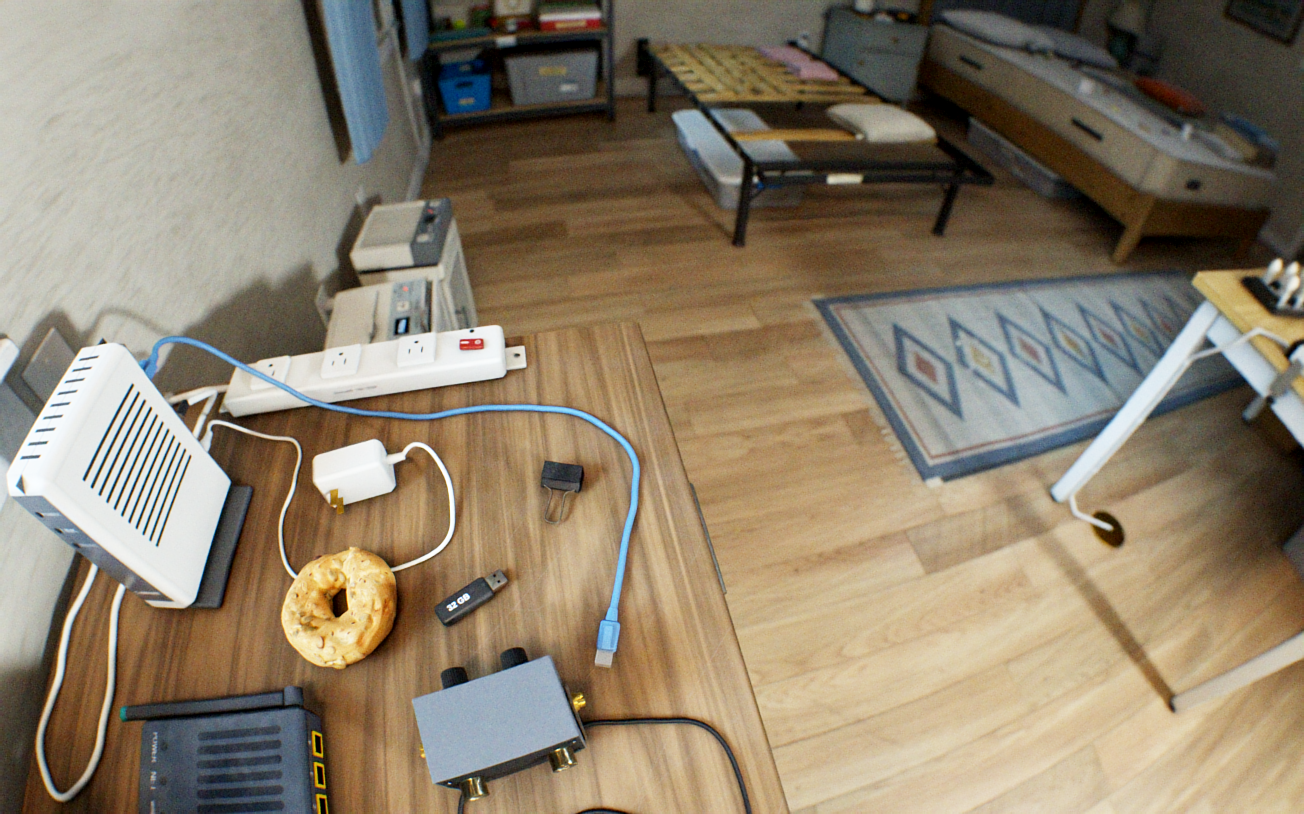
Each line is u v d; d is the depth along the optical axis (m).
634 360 0.562
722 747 0.321
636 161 2.566
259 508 0.432
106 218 0.477
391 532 0.424
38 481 0.225
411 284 1.061
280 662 0.343
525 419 0.509
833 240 2.119
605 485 0.462
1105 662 0.976
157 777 0.245
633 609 0.388
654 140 2.753
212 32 0.682
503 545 0.421
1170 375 0.905
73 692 0.294
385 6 1.691
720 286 1.886
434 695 0.282
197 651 0.339
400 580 0.397
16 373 0.340
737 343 1.690
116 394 0.295
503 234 2.105
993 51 2.648
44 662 0.311
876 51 2.878
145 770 0.246
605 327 0.596
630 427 0.504
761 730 0.328
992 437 1.437
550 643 0.369
